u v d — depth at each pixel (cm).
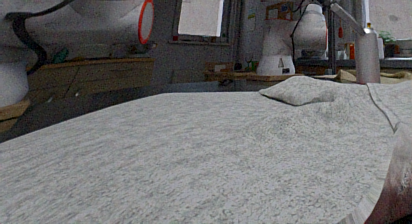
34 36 53.2
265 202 11.5
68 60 252.6
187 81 318.7
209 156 16.8
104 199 14.3
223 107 34.5
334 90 27.5
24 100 57.8
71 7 54.3
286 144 18.6
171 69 317.7
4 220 16.0
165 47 317.3
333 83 45.9
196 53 341.2
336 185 12.8
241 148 18.2
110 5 54.4
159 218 11.7
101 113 35.8
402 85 45.5
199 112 31.3
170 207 12.1
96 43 57.4
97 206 13.9
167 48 318.6
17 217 15.7
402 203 10.3
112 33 56.1
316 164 15.3
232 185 13.0
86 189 15.8
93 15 54.2
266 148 18.1
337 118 22.9
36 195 17.2
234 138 20.3
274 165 15.2
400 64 120.4
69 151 22.9
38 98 231.7
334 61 129.3
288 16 296.2
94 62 245.3
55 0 54.5
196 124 25.3
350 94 27.1
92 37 55.6
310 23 95.8
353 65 140.9
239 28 390.0
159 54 311.6
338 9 67.0
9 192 18.9
